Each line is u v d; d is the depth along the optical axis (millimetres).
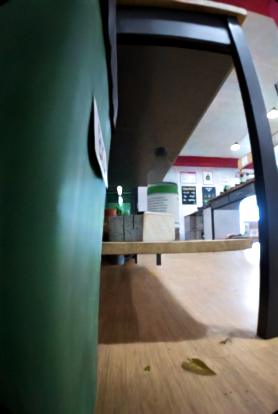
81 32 110
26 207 94
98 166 232
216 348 415
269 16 1917
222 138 6108
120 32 504
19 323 88
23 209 93
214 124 5330
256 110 488
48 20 100
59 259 108
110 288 1087
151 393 275
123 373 335
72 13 104
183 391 275
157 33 512
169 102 825
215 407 226
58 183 106
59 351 103
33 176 95
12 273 89
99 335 507
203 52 556
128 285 1166
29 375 86
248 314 606
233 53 539
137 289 1064
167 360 381
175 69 638
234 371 314
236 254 3095
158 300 851
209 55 566
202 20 535
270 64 3048
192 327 551
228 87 3843
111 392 276
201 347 428
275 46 2624
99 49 160
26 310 90
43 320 95
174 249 438
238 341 434
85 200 171
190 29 524
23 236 92
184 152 7209
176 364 364
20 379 85
